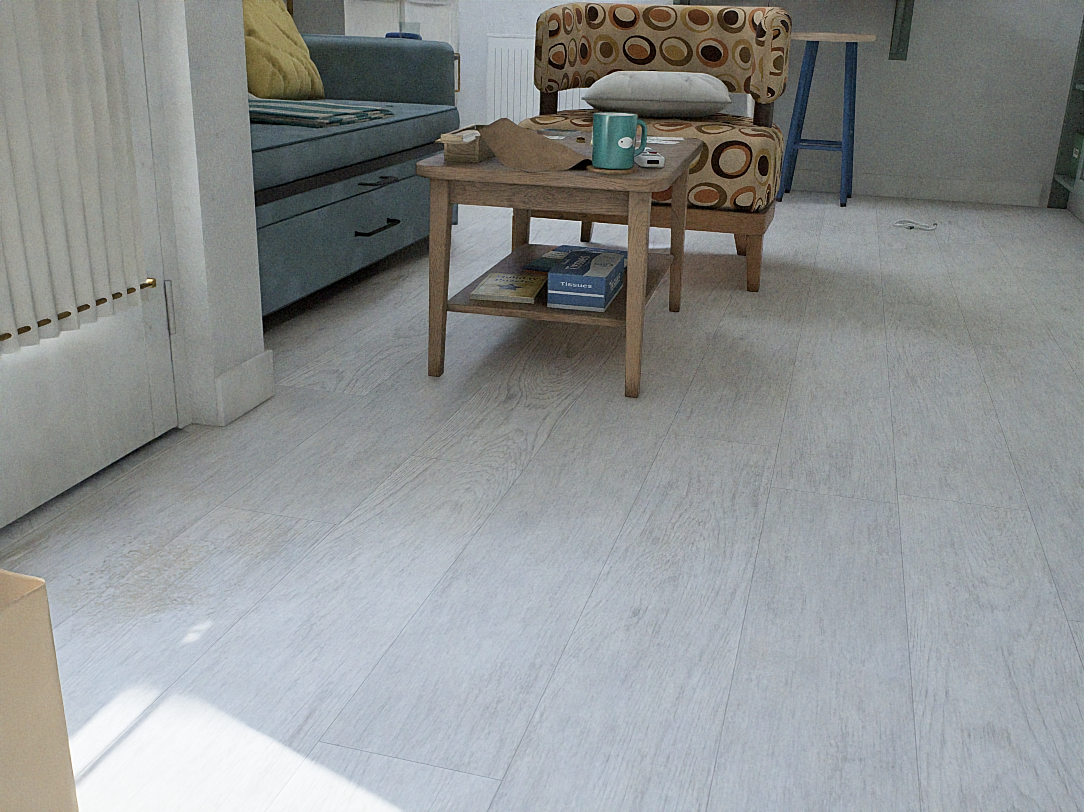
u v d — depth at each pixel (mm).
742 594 1380
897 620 1331
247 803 994
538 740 1092
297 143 2350
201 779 1023
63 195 1496
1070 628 1324
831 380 2213
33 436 1508
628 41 3312
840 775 1054
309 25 3813
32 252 1446
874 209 4257
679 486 1692
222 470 1702
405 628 1283
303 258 2444
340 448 1800
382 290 2817
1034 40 4254
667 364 2285
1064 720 1148
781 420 1984
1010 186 4438
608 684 1187
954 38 4328
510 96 4808
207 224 1772
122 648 1227
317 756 1059
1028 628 1321
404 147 2916
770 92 2855
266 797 1002
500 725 1113
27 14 1378
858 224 3931
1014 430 1968
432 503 1610
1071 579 1442
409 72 3312
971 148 4443
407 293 2795
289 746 1072
